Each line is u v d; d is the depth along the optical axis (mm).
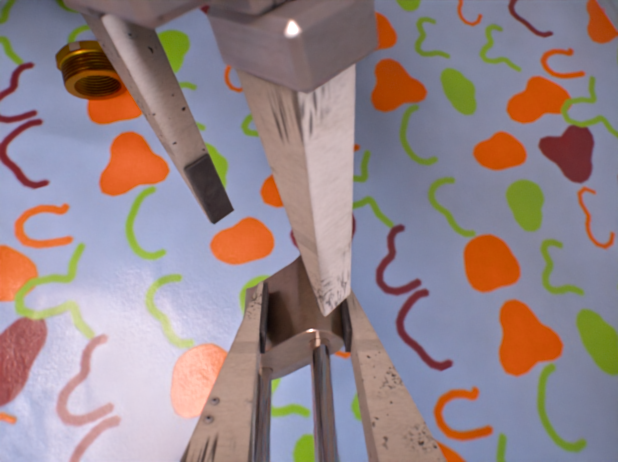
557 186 347
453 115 359
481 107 364
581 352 308
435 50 377
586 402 298
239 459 120
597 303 320
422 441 126
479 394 293
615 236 338
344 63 73
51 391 269
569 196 345
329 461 141
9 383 269
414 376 292
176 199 314
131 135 326
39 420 264
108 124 327
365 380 145
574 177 351
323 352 167
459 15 391
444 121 356
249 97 91
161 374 278
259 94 87
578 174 352
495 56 381
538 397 296
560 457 286
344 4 68
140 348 281
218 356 284
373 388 142
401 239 321
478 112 362
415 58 373
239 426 129
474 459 280
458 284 315
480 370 298
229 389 140
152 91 153
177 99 161
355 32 72
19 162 311
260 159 330
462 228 328
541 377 300
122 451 263
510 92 371
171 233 306
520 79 376
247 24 71
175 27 359
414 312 305
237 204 317
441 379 293
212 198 188
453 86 367
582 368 305
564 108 371
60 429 264
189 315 290
